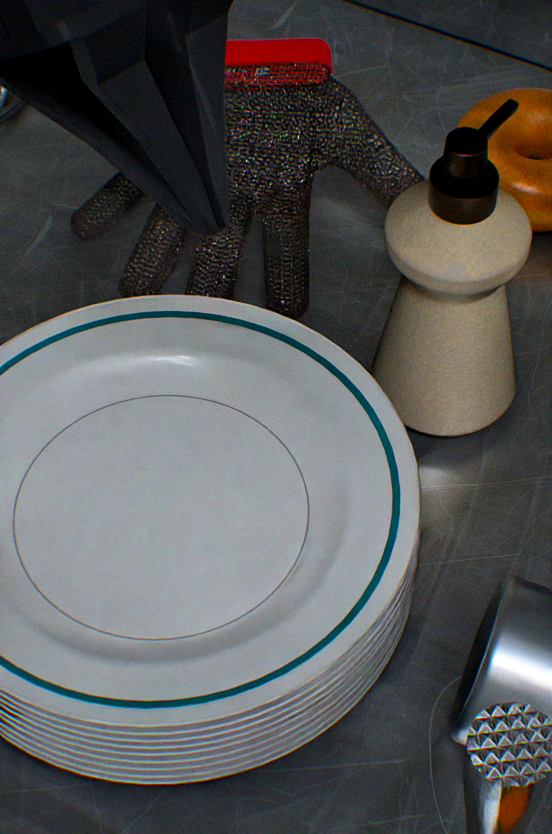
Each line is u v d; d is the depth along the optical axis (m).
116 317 0.808
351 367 0.787
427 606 0.792
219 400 0.795
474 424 0.835
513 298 0.910
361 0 1.060
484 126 0.744
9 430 0.774
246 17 1.059
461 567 0.805
